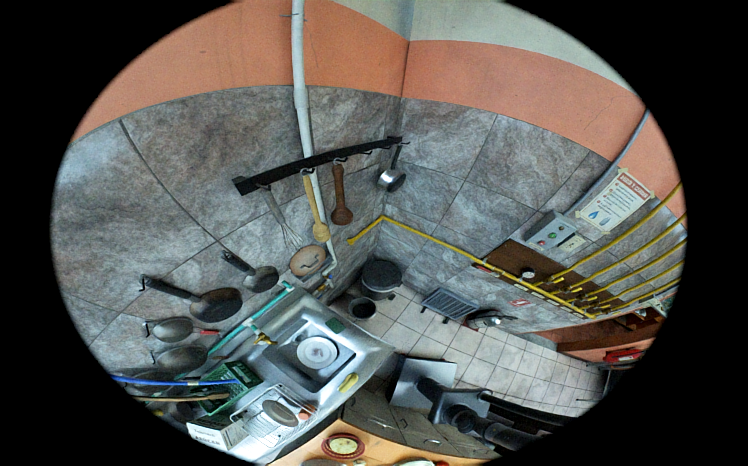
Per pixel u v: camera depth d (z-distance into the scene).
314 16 0.102
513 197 0.553
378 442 0.234
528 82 0.230
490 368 0.996
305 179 0.341
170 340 0.236
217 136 0.202
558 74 0.149
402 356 1.070
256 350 0.569
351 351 0.755
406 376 0.860
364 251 1.365
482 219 0.717
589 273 0.456
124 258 0.140
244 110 0.204
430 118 0.520
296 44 0.135
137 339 0.150
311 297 0.843
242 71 0.144
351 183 0.647
